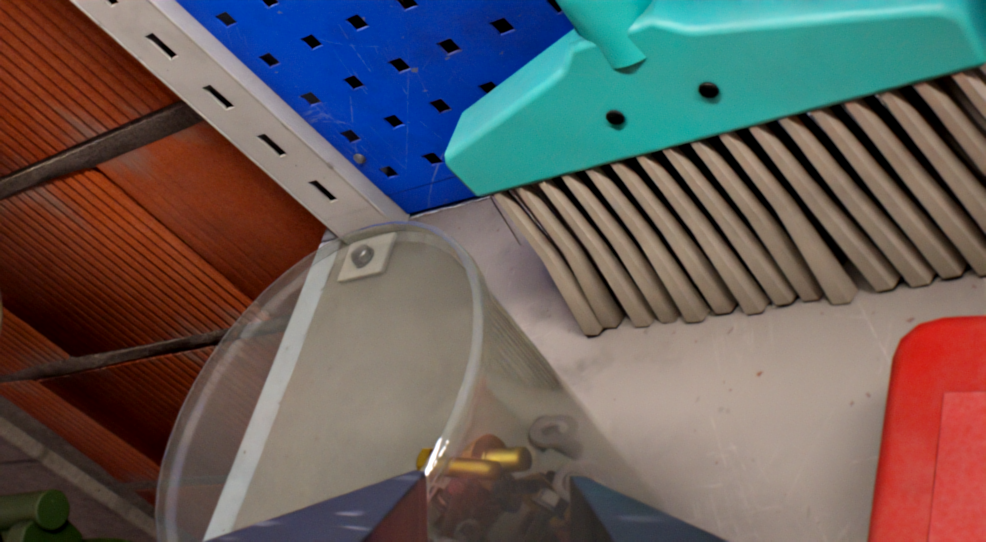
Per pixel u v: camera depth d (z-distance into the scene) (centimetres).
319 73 73.2
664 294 58.7
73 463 157.2
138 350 124.4
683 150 53.6
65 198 105.7
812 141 48.5
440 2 65.2
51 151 99.8
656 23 47.1
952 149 47.8
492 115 54.9
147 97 89.4
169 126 91.5
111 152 97.0
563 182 57.6
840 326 52.8
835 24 43.9
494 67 67.7
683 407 55.7
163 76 76.6
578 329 63.7
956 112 44.9
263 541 10.9
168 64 75.5
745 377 54.4
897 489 39.9
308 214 94.3
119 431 143.8
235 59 74.6
